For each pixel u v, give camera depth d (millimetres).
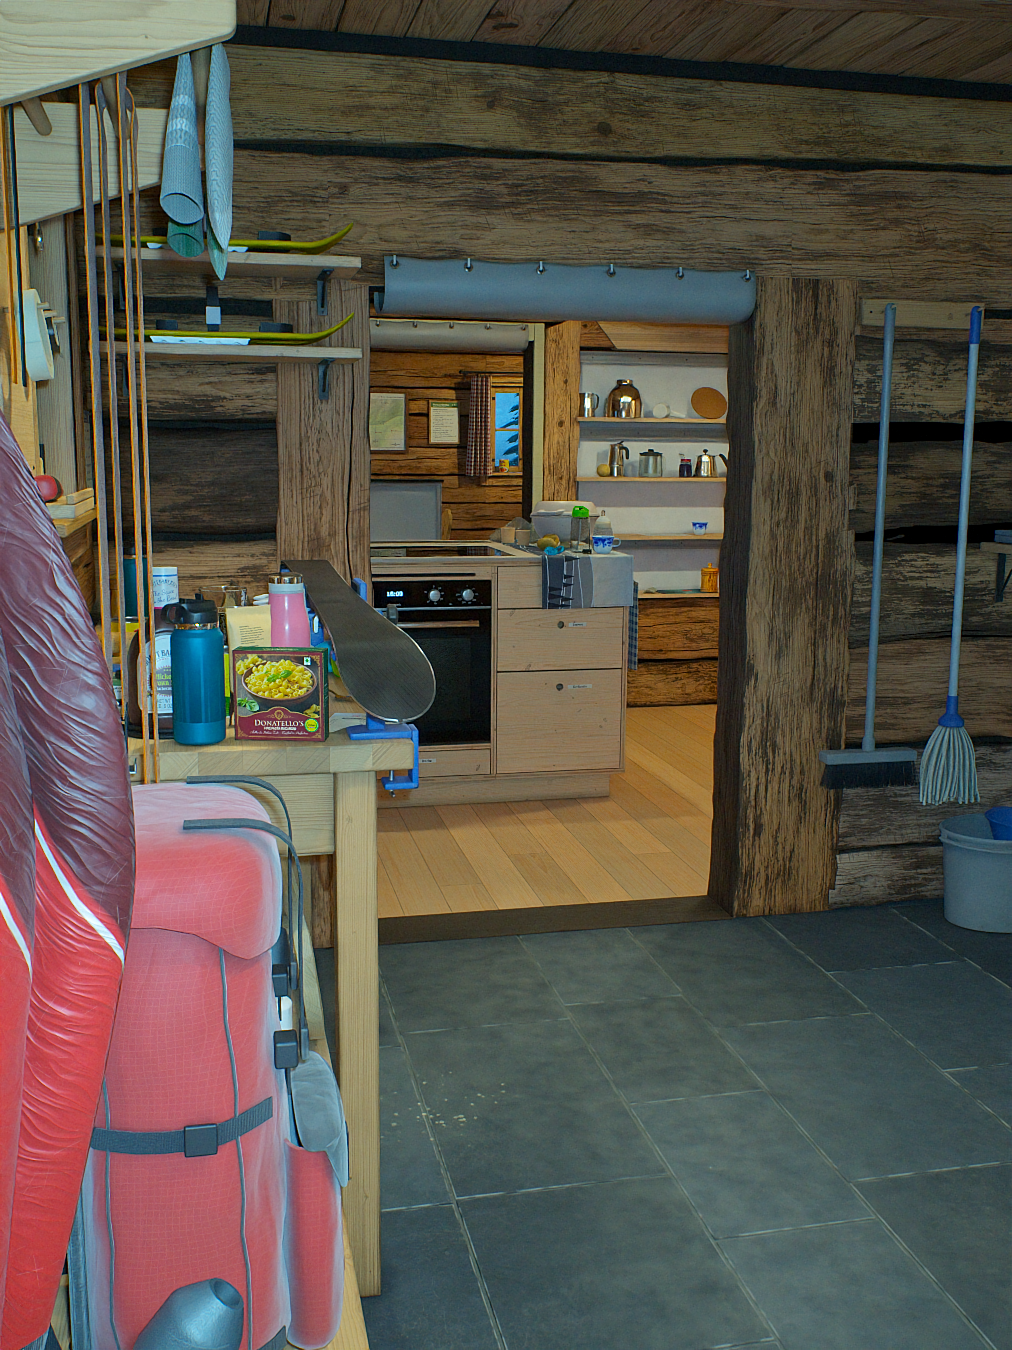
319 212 3164
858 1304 2032
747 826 3679
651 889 3949
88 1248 1092
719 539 6818
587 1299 2037
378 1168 2005
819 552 3596
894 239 3503
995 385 3633
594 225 3316
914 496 3633
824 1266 2126
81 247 3063
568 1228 2223
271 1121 1113
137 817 1102
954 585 3703
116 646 2061
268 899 1074
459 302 3264
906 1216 2267
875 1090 2715
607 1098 2672
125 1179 1052
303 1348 1169
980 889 3600
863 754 3604
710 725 6327
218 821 1080
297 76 3103
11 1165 746
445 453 10137
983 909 3609
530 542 5474
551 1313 2004
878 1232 2220
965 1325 1985
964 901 3632
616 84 3271
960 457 3645
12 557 733
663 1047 2903
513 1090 2702
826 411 3538
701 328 6500
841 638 3649
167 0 1088
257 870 1063
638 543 6760
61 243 2663
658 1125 2565
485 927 3611
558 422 6422
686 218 3370
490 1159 2438
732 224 3400
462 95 3194
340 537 3304
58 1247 838
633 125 3296
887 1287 2074
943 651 3737
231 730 1948
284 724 1875
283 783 1896
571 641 4827
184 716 1831
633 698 6746
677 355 6645
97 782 762
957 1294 2057
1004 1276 2103
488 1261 2131
